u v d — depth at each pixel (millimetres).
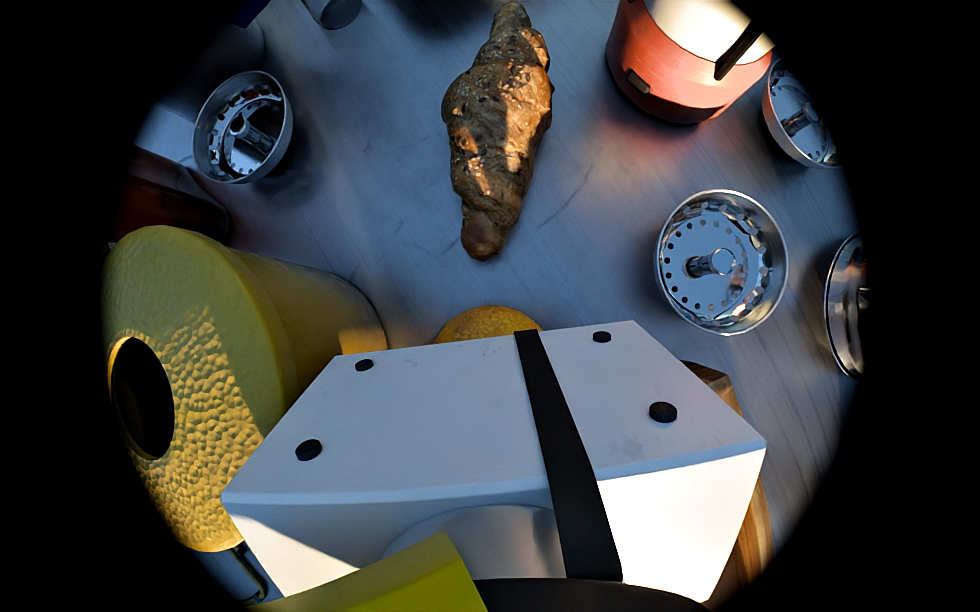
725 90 161
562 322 210
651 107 195
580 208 210
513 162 178
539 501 62
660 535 67
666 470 61
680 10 131
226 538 107
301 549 68
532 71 170
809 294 196
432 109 219
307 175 226
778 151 198
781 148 198
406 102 220
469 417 82
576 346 111
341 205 224
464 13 217
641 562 69
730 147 201
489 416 82
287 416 92
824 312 182
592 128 209
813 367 195
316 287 165
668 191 205
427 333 218
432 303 218
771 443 197
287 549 68
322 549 67
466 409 86
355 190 223
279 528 66
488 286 214
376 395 98
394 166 220
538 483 62
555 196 211
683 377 86
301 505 63
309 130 226
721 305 190
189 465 103
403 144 220
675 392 80
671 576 72
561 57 211
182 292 105
